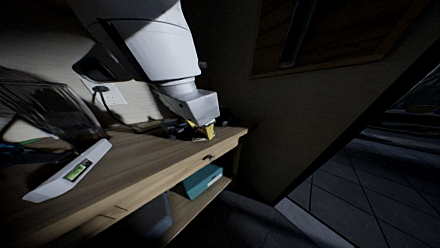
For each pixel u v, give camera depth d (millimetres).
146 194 174
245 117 478
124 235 250
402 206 588
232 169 596
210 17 407
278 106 335
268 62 288
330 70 217
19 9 189
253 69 331
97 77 88
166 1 56
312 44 209
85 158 149
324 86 234
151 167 153
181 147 210
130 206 162
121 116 362
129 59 69
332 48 192
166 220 322
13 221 89
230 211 570
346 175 812
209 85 578
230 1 322
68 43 236
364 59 170
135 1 50
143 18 55
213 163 558
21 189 119
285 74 276
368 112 200
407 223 512
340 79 211
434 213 553
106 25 55
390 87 173
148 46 65
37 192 97
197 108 103
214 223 518
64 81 253
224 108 362
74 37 238
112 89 313
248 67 364
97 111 315
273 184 512
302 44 221
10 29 191
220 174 552
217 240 457
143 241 276
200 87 542
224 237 467
